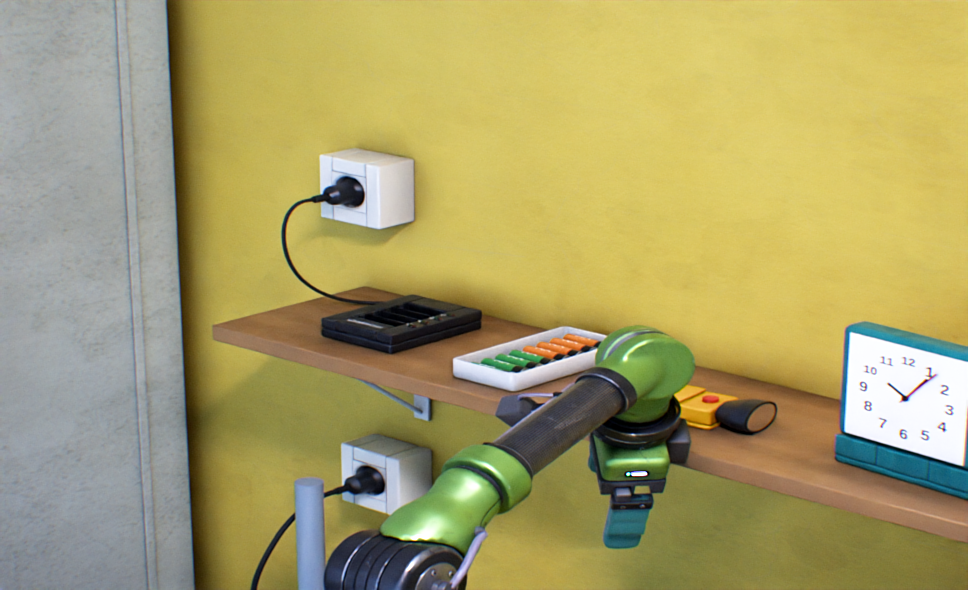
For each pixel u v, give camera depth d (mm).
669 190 2472
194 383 3015
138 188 2862
